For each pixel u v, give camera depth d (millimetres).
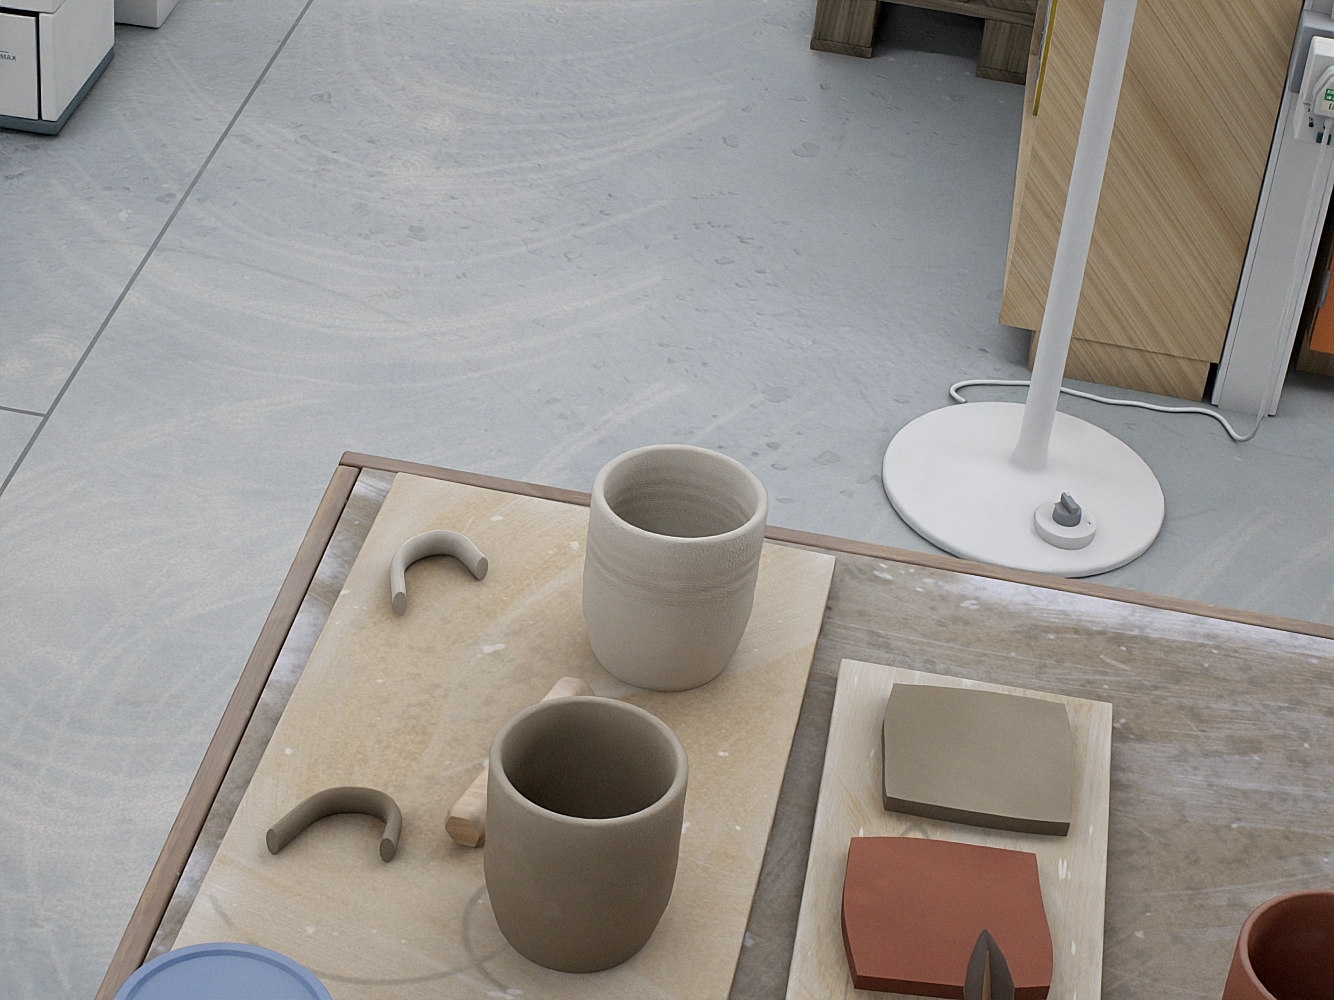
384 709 1329
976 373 3298
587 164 3646
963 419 3178
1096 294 3225
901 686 1353
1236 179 3096
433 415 3155
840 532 3023
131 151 3605
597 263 3444
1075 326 3257
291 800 1274
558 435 3138
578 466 3092
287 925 1208
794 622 1403
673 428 3163
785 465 3118
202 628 2823
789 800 1312
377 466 1510
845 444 3159
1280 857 1297
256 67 3814
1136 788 1332
